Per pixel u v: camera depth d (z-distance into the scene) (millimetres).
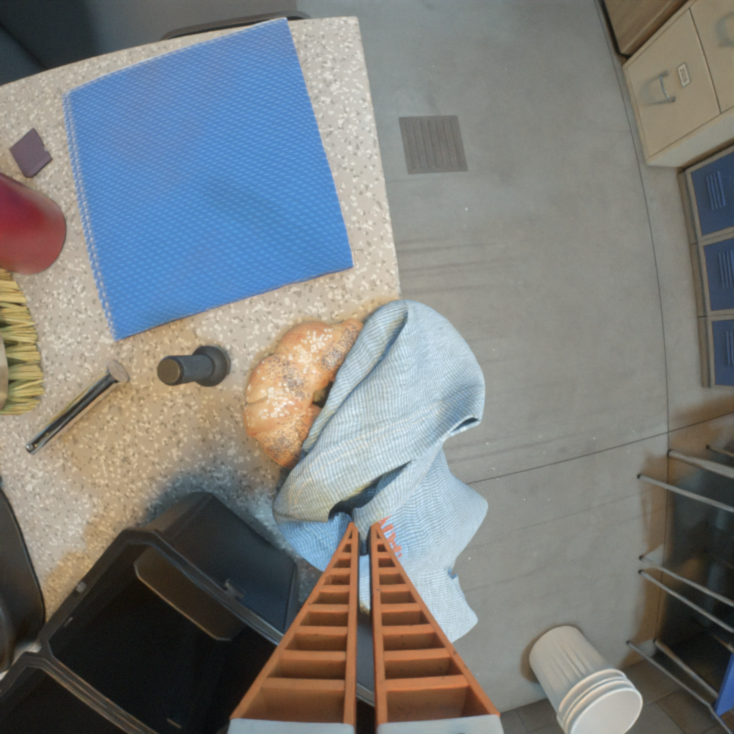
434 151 1103
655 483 1158
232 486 208
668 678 1184
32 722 153
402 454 170
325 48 198
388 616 106
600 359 1199
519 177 1136
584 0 1122
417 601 109
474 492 262
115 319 190
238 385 206
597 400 1206
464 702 81
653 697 1126
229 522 193
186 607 208
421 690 79
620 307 1196
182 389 203
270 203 192
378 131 1086
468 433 1167
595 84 1144
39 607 193
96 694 133
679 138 1006
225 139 188
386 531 167
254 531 206
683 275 1218
